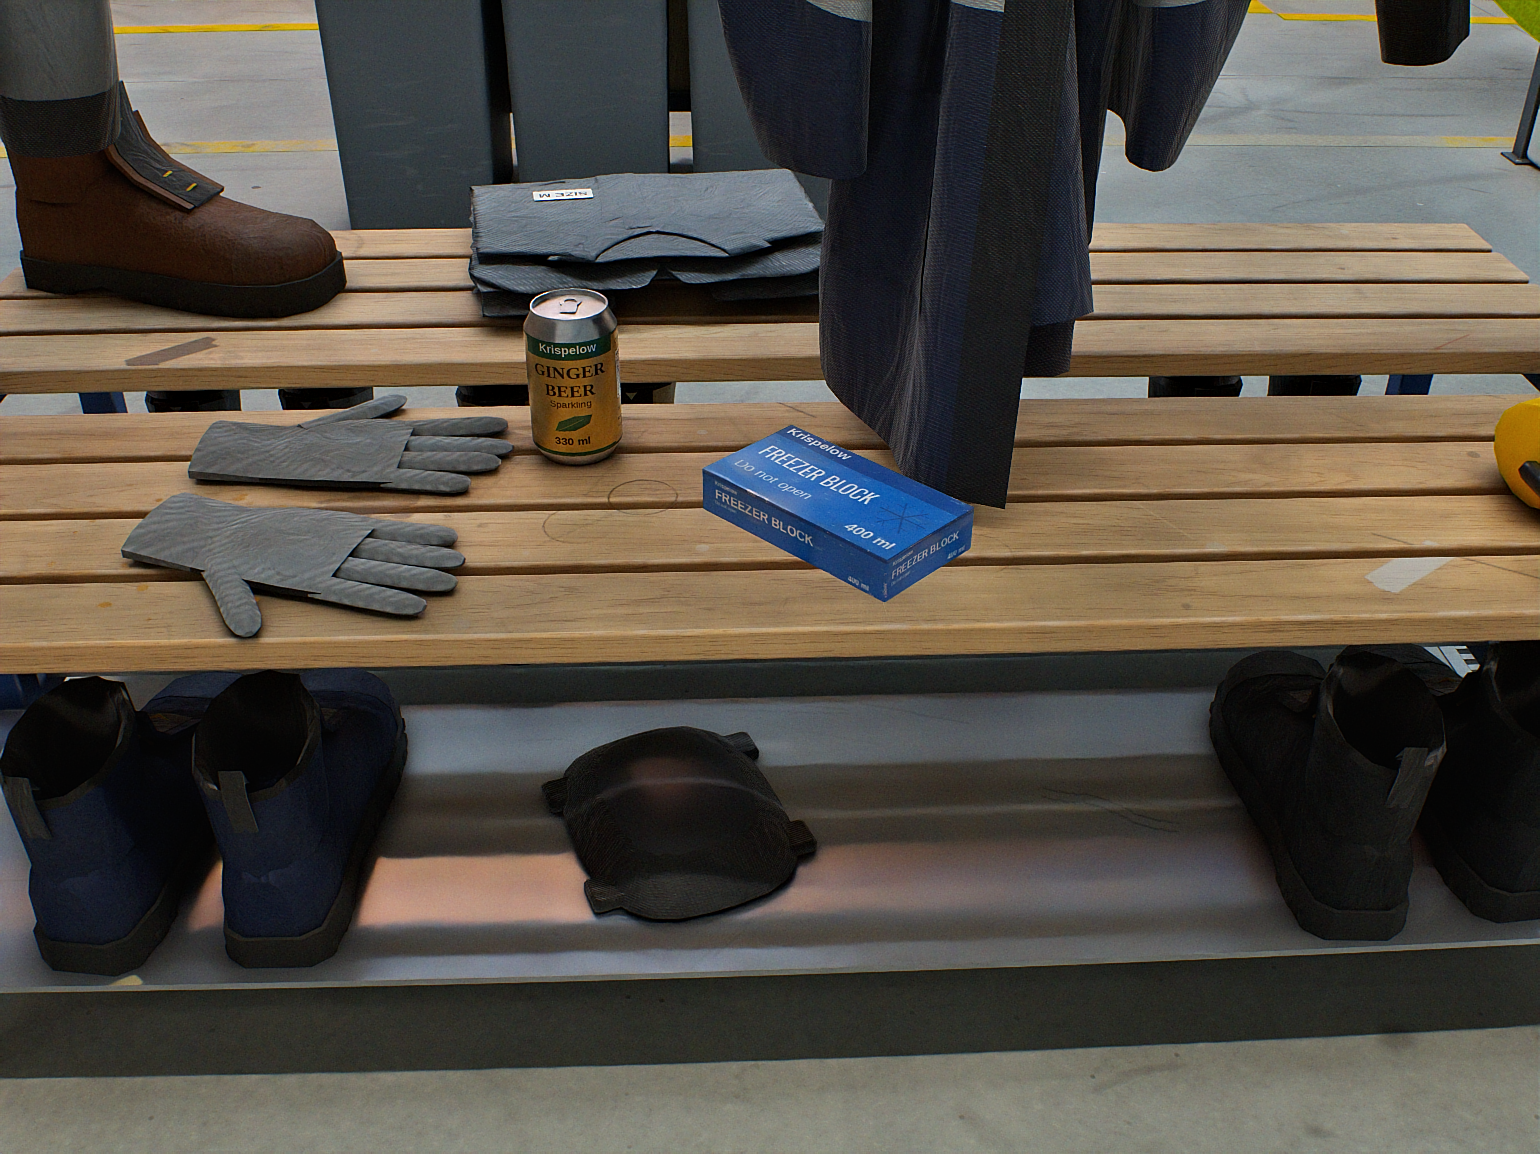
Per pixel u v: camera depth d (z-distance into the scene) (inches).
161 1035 48.00
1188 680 64.38
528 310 50.74
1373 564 39.48
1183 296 54.28
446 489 41.69
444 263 56.17
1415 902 45.63
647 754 47.90
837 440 44.91
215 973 42.84
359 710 48.41
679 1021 48.86
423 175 104.33
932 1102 46.30
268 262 51.16
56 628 36.47
